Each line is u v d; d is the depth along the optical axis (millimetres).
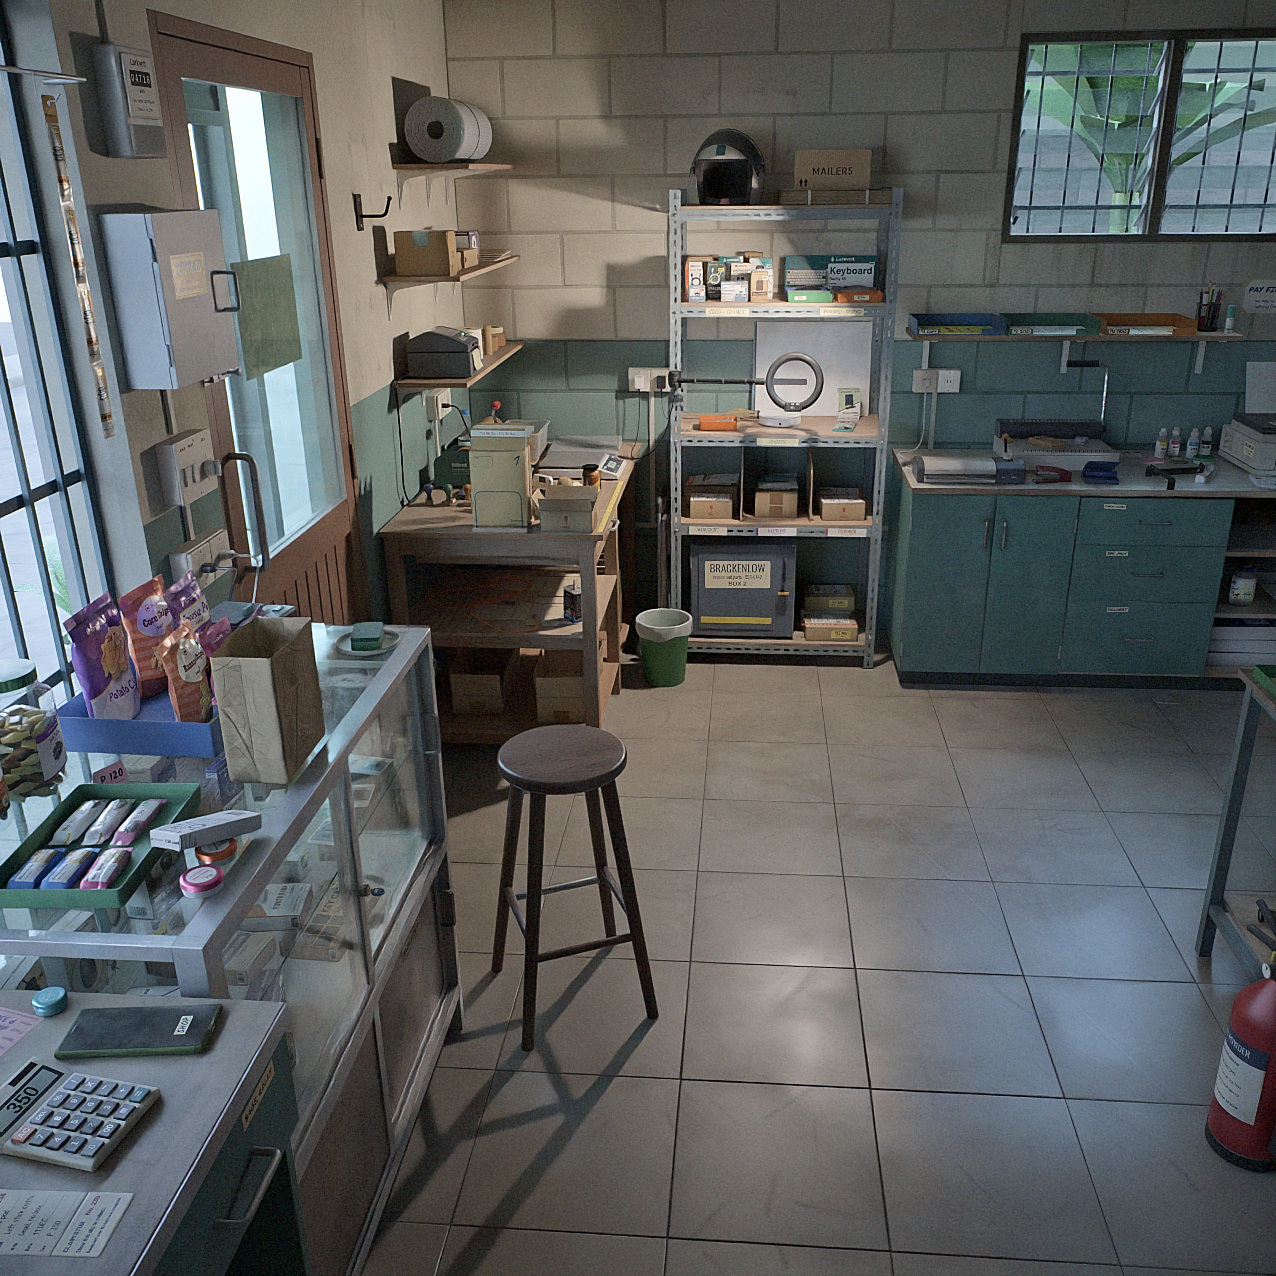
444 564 4214
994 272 4372
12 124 1918
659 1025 2660
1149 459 4389
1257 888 3142
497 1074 2520
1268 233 4266
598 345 4590
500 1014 2701
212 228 2236
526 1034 2573
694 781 3726
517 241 4470
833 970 2837
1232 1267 2061
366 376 3445
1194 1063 2531
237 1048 1277
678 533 4414
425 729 2369
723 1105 2430
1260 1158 2243
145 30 2162
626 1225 2156
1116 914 3039
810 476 4384
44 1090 1200
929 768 3791
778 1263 2077
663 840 3398
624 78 4228
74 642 1757
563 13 4166
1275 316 4352
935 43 4106
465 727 3810
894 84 4165
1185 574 4118
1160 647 4226
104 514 2188
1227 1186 2224
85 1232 1056
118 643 1846
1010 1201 2197
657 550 4525
